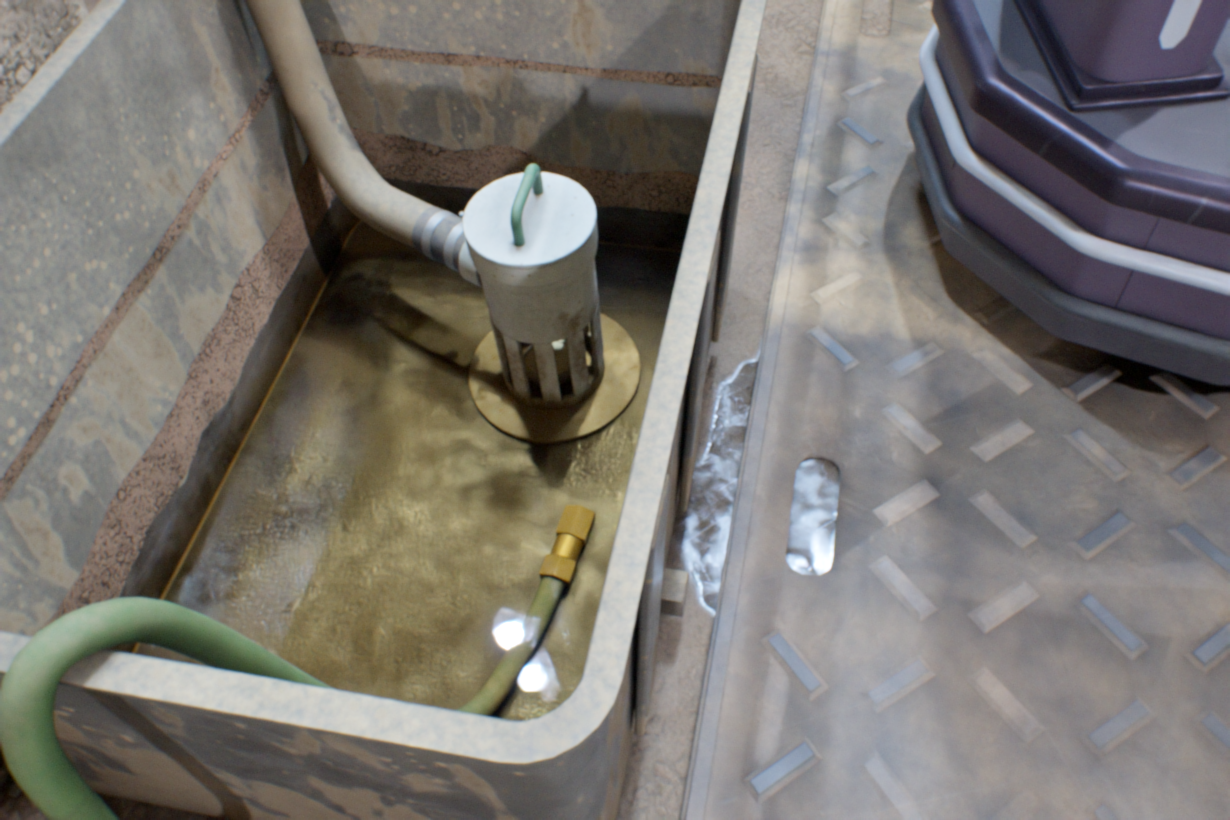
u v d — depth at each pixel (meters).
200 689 0.460
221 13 0.920
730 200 0.873
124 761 0.682
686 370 0.557
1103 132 0.872
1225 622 0.872
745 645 0.879
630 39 0.959
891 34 1.401
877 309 1.104
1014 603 0.890
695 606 0.908
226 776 0.657
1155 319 0.951
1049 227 0.935
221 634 0.536
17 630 0.757
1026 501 0.953
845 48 1.387
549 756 0.434
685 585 0.849
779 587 0.910
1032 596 0.894
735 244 1.180
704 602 0.910
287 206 1.050
